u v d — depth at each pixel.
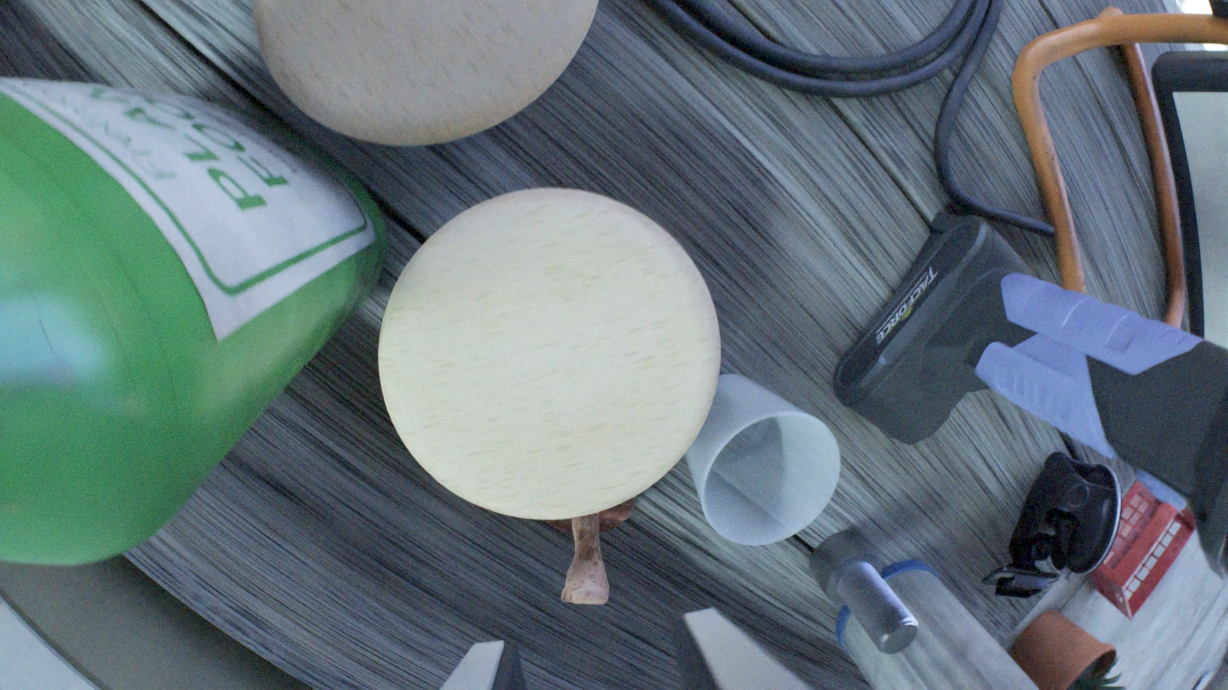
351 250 0.155
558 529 0.251
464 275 0.159
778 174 0.223
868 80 0.213
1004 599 0.319
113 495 0.058
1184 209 0.174
